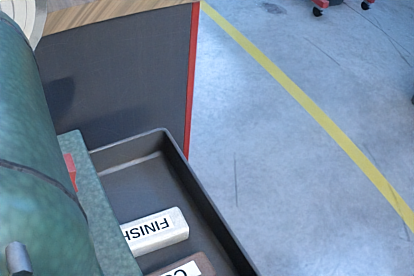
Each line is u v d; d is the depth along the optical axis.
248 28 2.262
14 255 0.112
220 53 2.039
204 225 0.398
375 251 1.245
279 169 1.497
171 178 0.439
